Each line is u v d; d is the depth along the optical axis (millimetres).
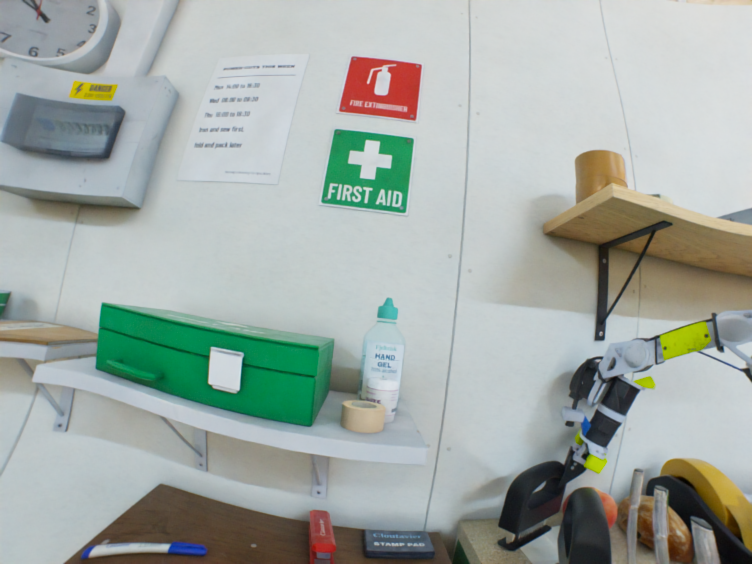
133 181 536
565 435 579
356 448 320
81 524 489
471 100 657
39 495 491
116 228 572
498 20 702
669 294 635
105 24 596
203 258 579
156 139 582
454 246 612
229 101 622
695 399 607
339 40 659
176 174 596
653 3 768
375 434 354
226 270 579
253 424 317
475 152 640
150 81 541
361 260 598
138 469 510
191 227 585
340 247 599
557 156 654
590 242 626
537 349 598
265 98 627
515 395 584
